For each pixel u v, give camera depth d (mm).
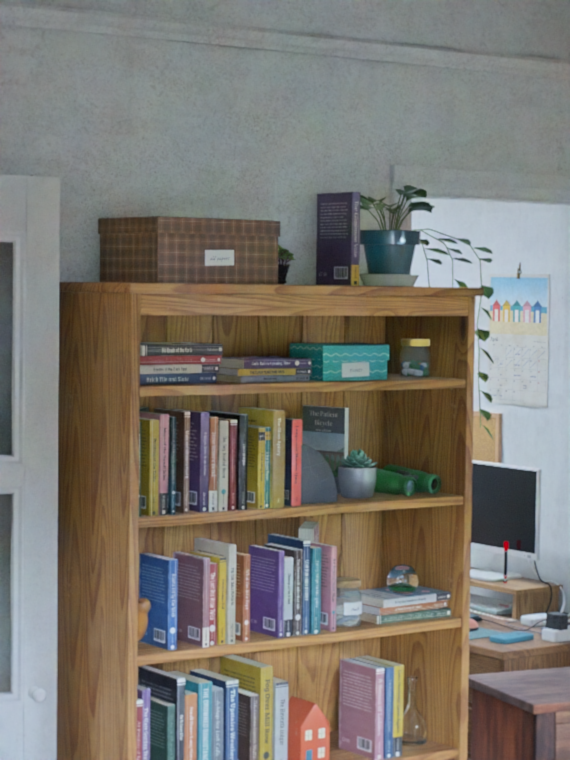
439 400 4290
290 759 4068
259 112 4255
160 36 4086
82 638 3893
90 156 4015
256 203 4262
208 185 4187
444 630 4290
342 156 4392
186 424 3829
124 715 3763
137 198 4085
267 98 4265
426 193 4529
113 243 3894
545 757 4868
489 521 6376
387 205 4299
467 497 4230
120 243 3874
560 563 6353
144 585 3897
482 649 5699
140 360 3778
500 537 6334
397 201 4469
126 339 3731
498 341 6577
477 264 6664
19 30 3905
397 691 4171
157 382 3815
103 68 4022
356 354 4077
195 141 4162
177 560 3832
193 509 3875
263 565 4017
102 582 3823
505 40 4659
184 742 3851
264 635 4004
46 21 3927
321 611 4085
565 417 6322
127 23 4027
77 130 3994
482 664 5730
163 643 3842
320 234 4139
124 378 3739
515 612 6165
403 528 4402
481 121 4627
